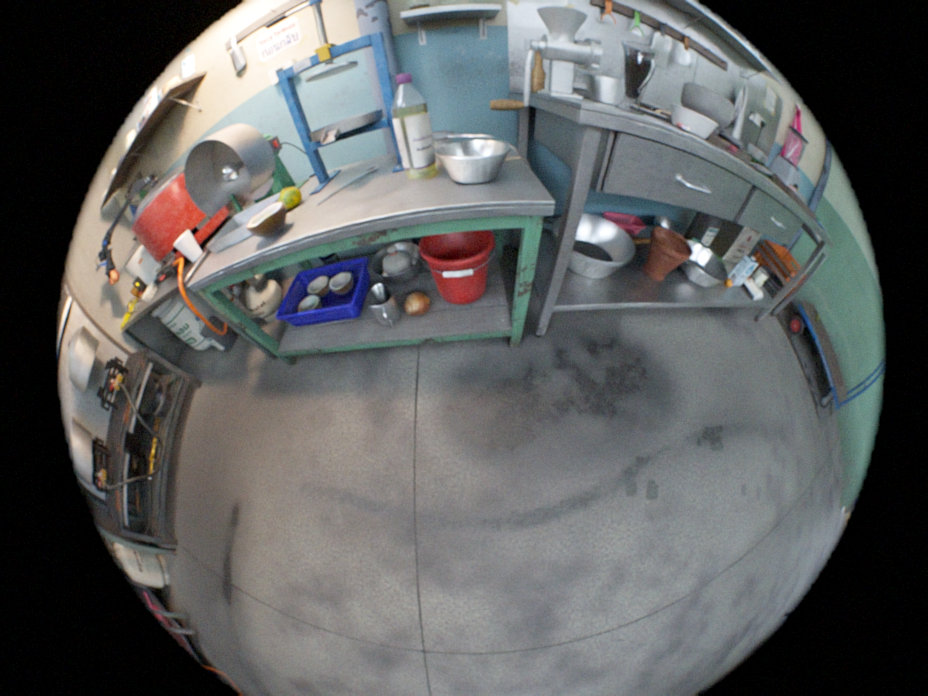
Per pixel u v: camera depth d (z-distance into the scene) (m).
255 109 0.462
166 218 0.380
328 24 0.261
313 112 0.582
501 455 0.755
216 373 1.002
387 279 0.960
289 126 0.597
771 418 0.637
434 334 0.853
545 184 0.995
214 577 0.413
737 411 0.704
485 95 0.637
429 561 0.584
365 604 0.492
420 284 0.992
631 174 0.372
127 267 0.381
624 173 0.373
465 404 0.856
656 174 0.359
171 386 0.816
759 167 0.265
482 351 0.964
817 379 0.619
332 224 0.441
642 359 0.891
